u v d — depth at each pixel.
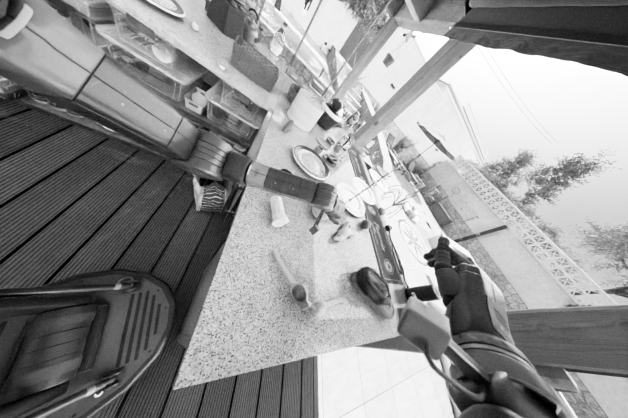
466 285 0.180
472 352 0.131
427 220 6.843
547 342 0.459
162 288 0.746
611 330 0.399
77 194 0.884
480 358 0.123
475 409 0.104
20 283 0.661
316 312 0.434
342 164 1.261
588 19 0.609
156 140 0.240
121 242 0.899
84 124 1.022
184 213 1.169
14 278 0.658
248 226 0.485
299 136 1.023
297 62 3.400
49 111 0.949
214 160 0.332
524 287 5.718
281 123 0.956
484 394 0.102
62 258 0.753
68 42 0.153
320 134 1.286
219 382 0.869
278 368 1.062
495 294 0.181
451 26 1.248
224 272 0.385
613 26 0.553
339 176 1.107
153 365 0.764
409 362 1.864
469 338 0.141
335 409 1.150
